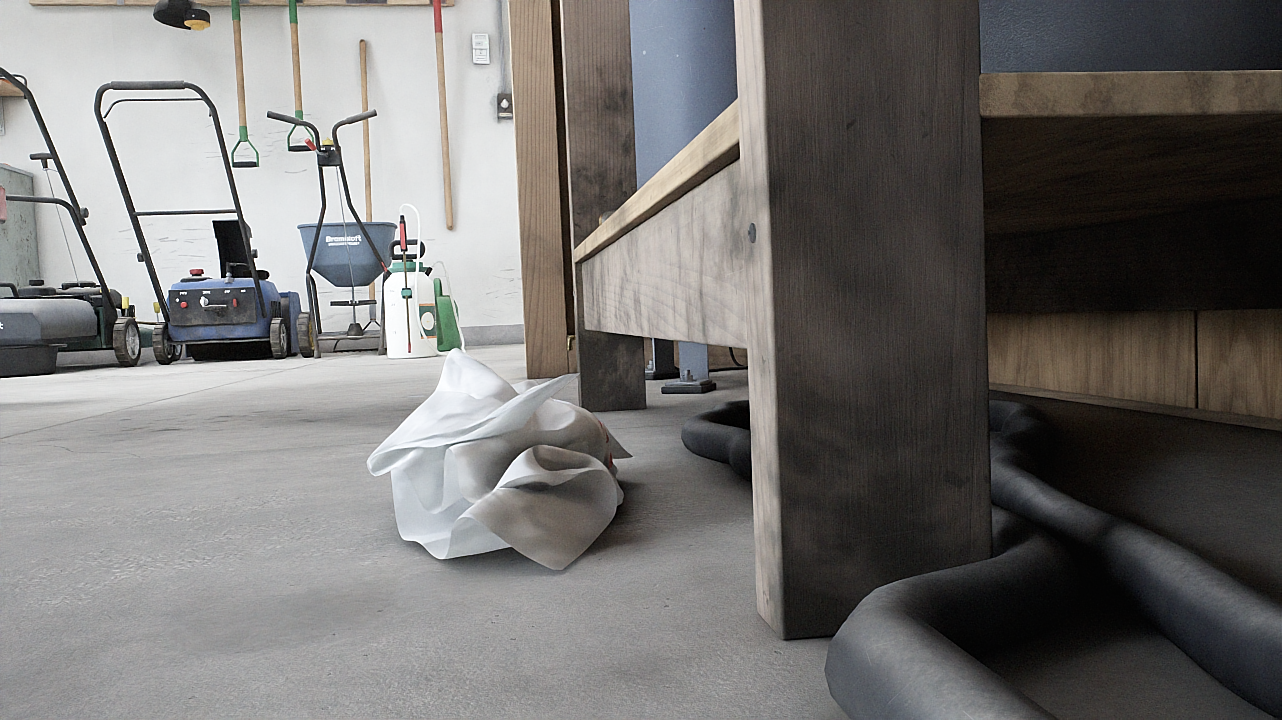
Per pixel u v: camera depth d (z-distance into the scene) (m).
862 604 0.321
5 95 4.595
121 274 4.726
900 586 0.333
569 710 0.323
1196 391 0.960
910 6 0.375
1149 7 0.509
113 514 0.715
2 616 0.463
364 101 4.776
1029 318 1.254
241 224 3.803
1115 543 0.402
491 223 4.966
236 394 1.999
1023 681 0.331
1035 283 1.125
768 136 0.370
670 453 0.900
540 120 2.060
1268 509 0.570
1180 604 0.334
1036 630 0.362
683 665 0.360
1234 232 0.818
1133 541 0.394
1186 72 0.393
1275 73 0.399
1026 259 1.142
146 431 1.316
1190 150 0.495
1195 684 0.322
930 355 0.383
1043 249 1.105
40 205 4.660
